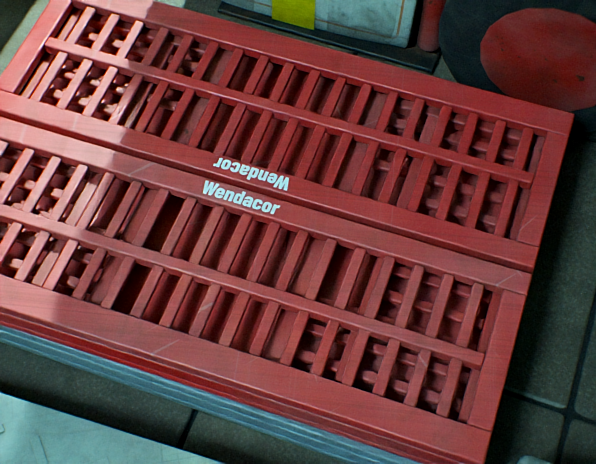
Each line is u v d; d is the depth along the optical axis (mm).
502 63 1008
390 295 906
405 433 819
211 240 945
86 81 1026
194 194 936
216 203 933
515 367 940
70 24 1061
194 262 901
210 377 847
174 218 957
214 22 1046
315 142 973
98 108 1009
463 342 866
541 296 980
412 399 838
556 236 1016
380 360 885
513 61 1001
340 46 1135
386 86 1008
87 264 929
